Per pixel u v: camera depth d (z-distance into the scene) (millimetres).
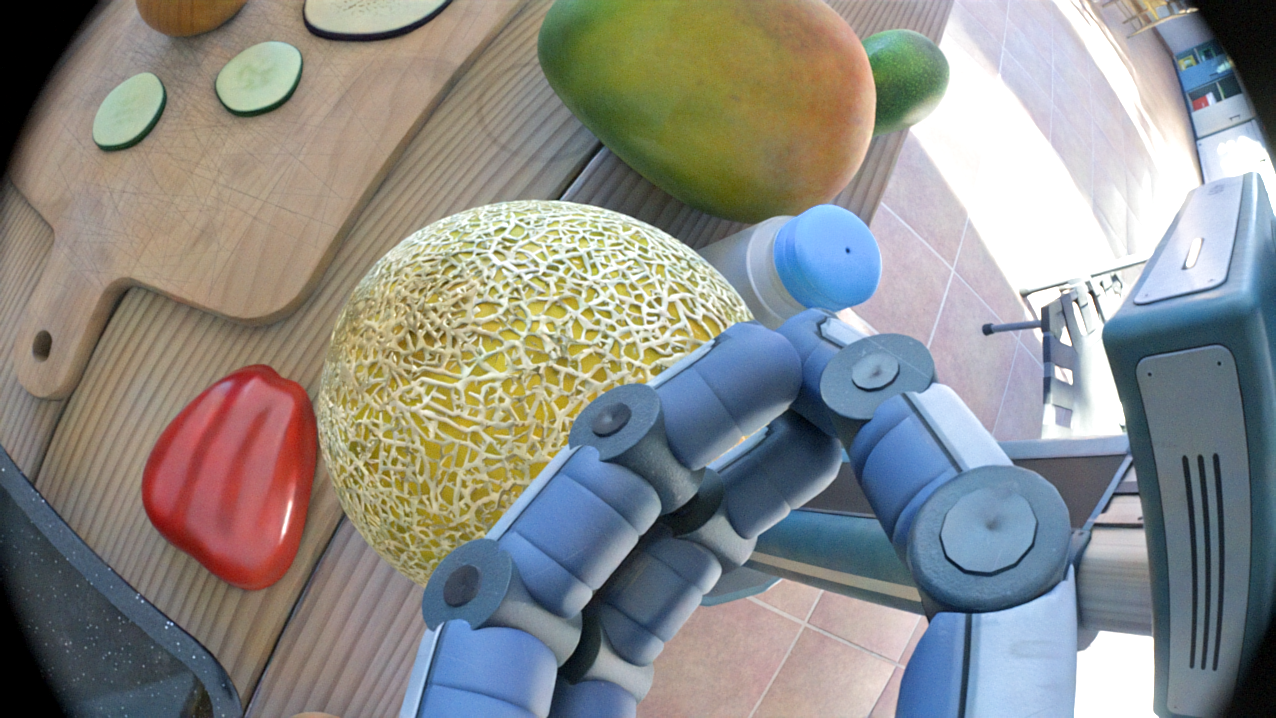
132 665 176
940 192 1608
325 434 148
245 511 192
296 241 218
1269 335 124
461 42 251
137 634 181
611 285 140
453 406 127
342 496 152
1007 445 564
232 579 193
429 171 259
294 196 219
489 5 258
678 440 76
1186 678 178
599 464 74
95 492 184
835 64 207
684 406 76
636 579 82
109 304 190
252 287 209
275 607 213
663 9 195
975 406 1547
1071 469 442
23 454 167
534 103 280
